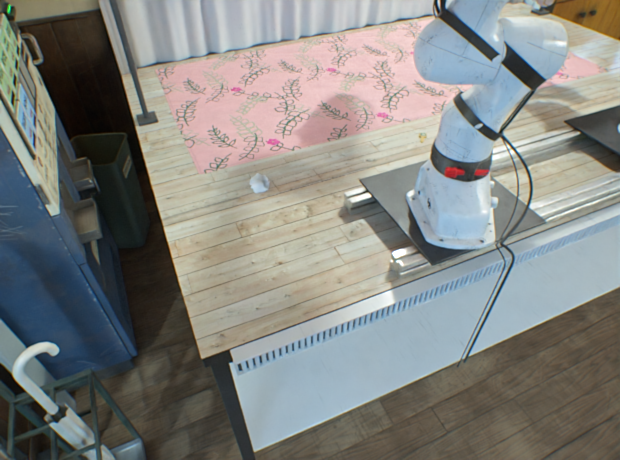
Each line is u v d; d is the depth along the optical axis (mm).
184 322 1818
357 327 833
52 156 1240
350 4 1805
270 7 1684
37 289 1234
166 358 1697
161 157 1190
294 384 1371
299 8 1742
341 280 865
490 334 1485
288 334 781
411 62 1605
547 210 942
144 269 2045
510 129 1259
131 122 2381
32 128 1057
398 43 1740
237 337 775
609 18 2803
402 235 953
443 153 849
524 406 1528
